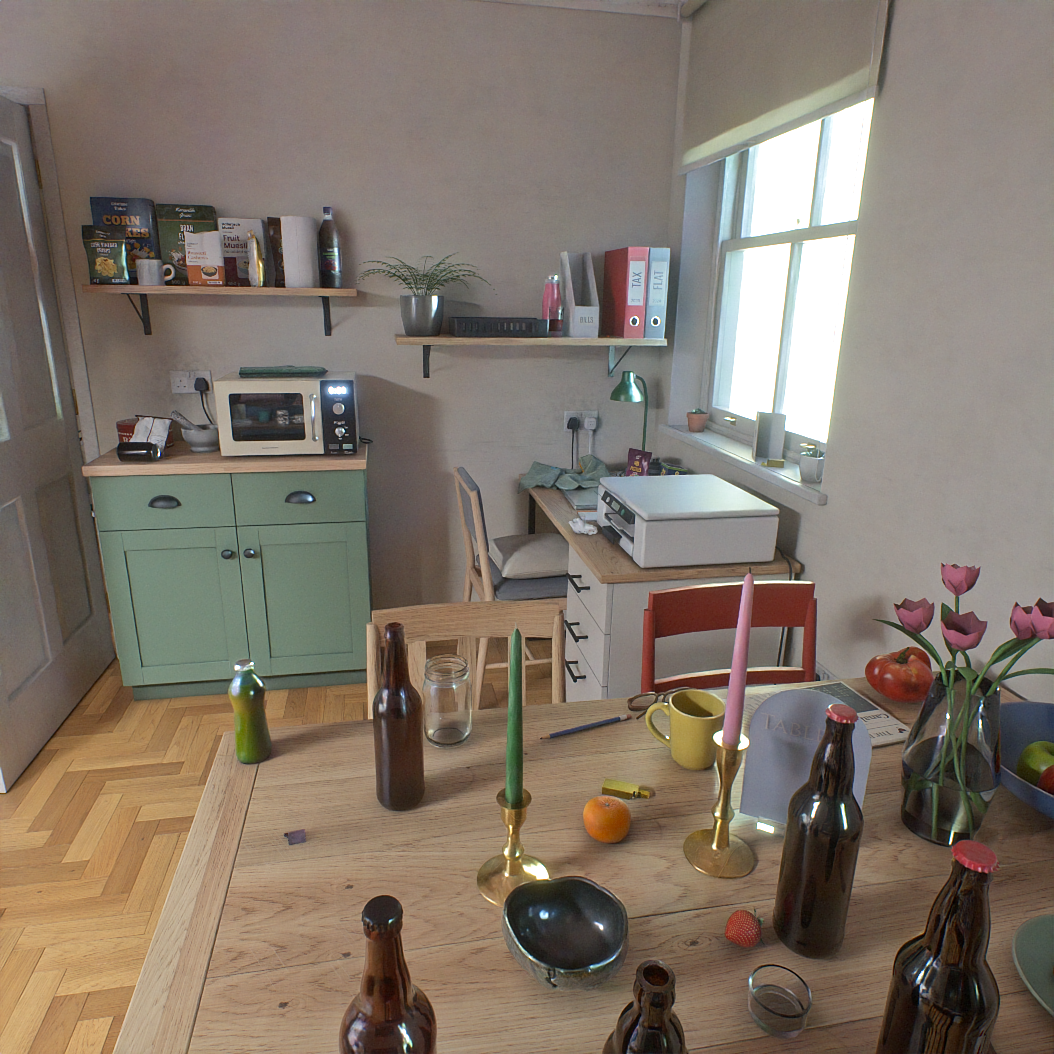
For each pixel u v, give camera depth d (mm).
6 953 1676
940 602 1573
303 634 2714
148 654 2631
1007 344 1380
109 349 2702
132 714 2636
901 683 1286
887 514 1728
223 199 2628
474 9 2598
